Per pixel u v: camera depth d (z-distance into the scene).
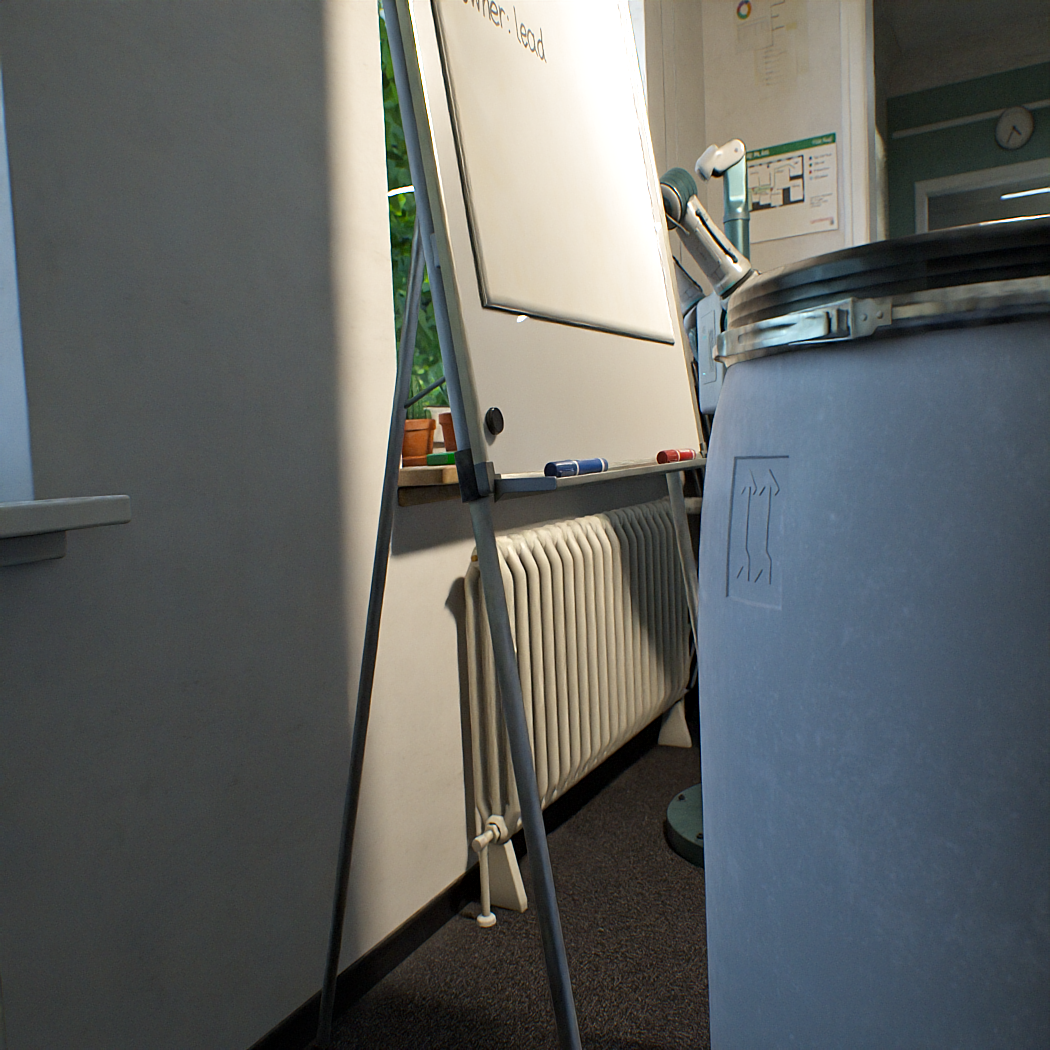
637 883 2.109
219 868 1.442
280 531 1.565
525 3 1.145
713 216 3.673
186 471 1.392
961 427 0.611
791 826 0.701
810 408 0.685
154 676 1.338
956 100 8.133
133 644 1.307
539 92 1.141
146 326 1.331
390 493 1.384
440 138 0.924
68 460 1.221
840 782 0.663
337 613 1.692
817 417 0.679
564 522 2.348
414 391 2.071
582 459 1.015
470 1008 1.678
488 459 0.901
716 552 0.787
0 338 1.188
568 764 2.209
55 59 1.209
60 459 1.211
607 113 1.341
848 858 0.663
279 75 1.573
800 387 0.697
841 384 0.668
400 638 1.861
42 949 1.183
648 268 1.393
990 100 8.003
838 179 3.429
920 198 8.320
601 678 2.405
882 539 0.635
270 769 1.540
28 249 1.175
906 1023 0.644
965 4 7.291
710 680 0.803
